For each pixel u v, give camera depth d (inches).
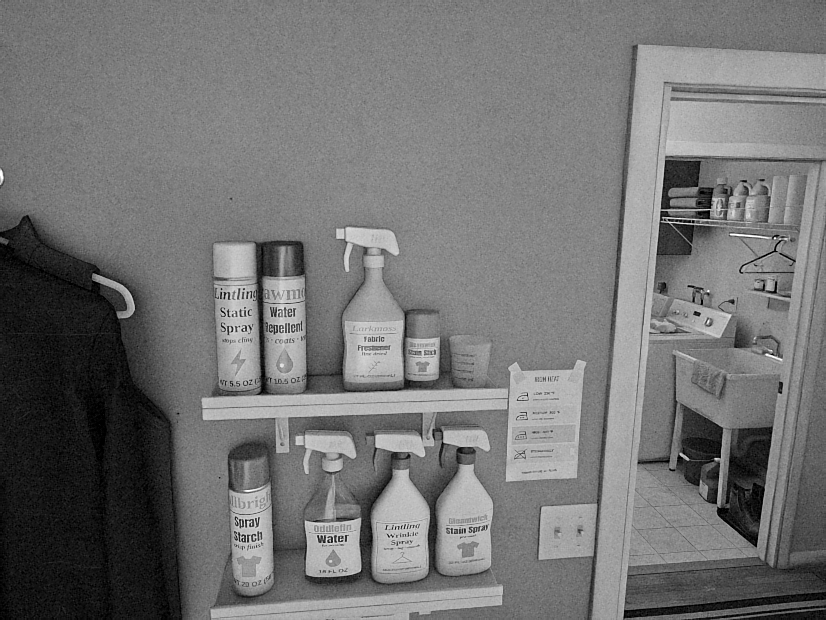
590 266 41.04
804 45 40.11
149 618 33.96
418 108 37.48
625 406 42.89
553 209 39.91
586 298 41.44
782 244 133.26
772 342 150.93
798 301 109.34
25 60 34.02
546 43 37.78
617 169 39.99
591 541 45.03
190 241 37.13
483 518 38.71
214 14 34.89
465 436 37.93
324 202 37.79
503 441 42.66
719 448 153.65
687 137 98.14
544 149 39.06
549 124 38.79
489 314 40.70
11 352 30.81
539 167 39.24
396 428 41.36
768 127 99.72
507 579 44.89
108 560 31.81
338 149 37.29
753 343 143.89
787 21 39.64
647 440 161.44
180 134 35.88
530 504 43.93
